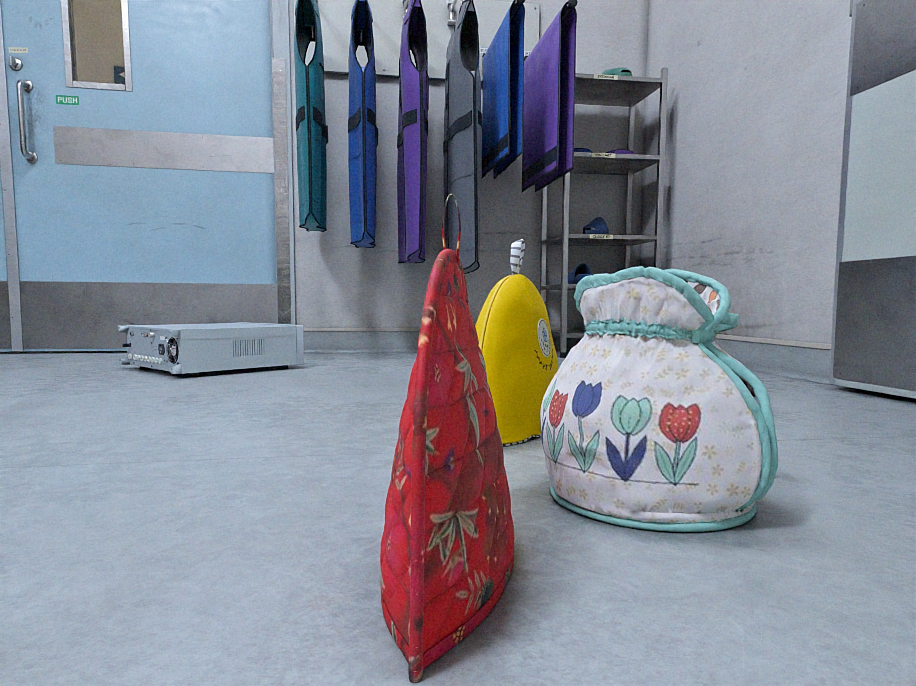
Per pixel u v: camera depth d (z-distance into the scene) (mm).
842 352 1609
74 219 2615
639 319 655
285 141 2610
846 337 1596
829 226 1757
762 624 441
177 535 601
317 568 526
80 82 2576
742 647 411
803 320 1859
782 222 1947
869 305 1526
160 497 716
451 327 441
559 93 2215
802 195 1861
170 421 1165
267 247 2744
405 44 2229
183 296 2704
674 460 602
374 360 2384
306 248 2670
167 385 1658
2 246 2581
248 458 892
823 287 1780
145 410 1281
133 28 2594
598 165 2637
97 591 487
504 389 960
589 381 661
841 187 1611
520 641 415
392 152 2696
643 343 651
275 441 1000
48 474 812
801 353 1864
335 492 734
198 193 2682
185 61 2634
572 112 2242
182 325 2078
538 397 1028
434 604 389
